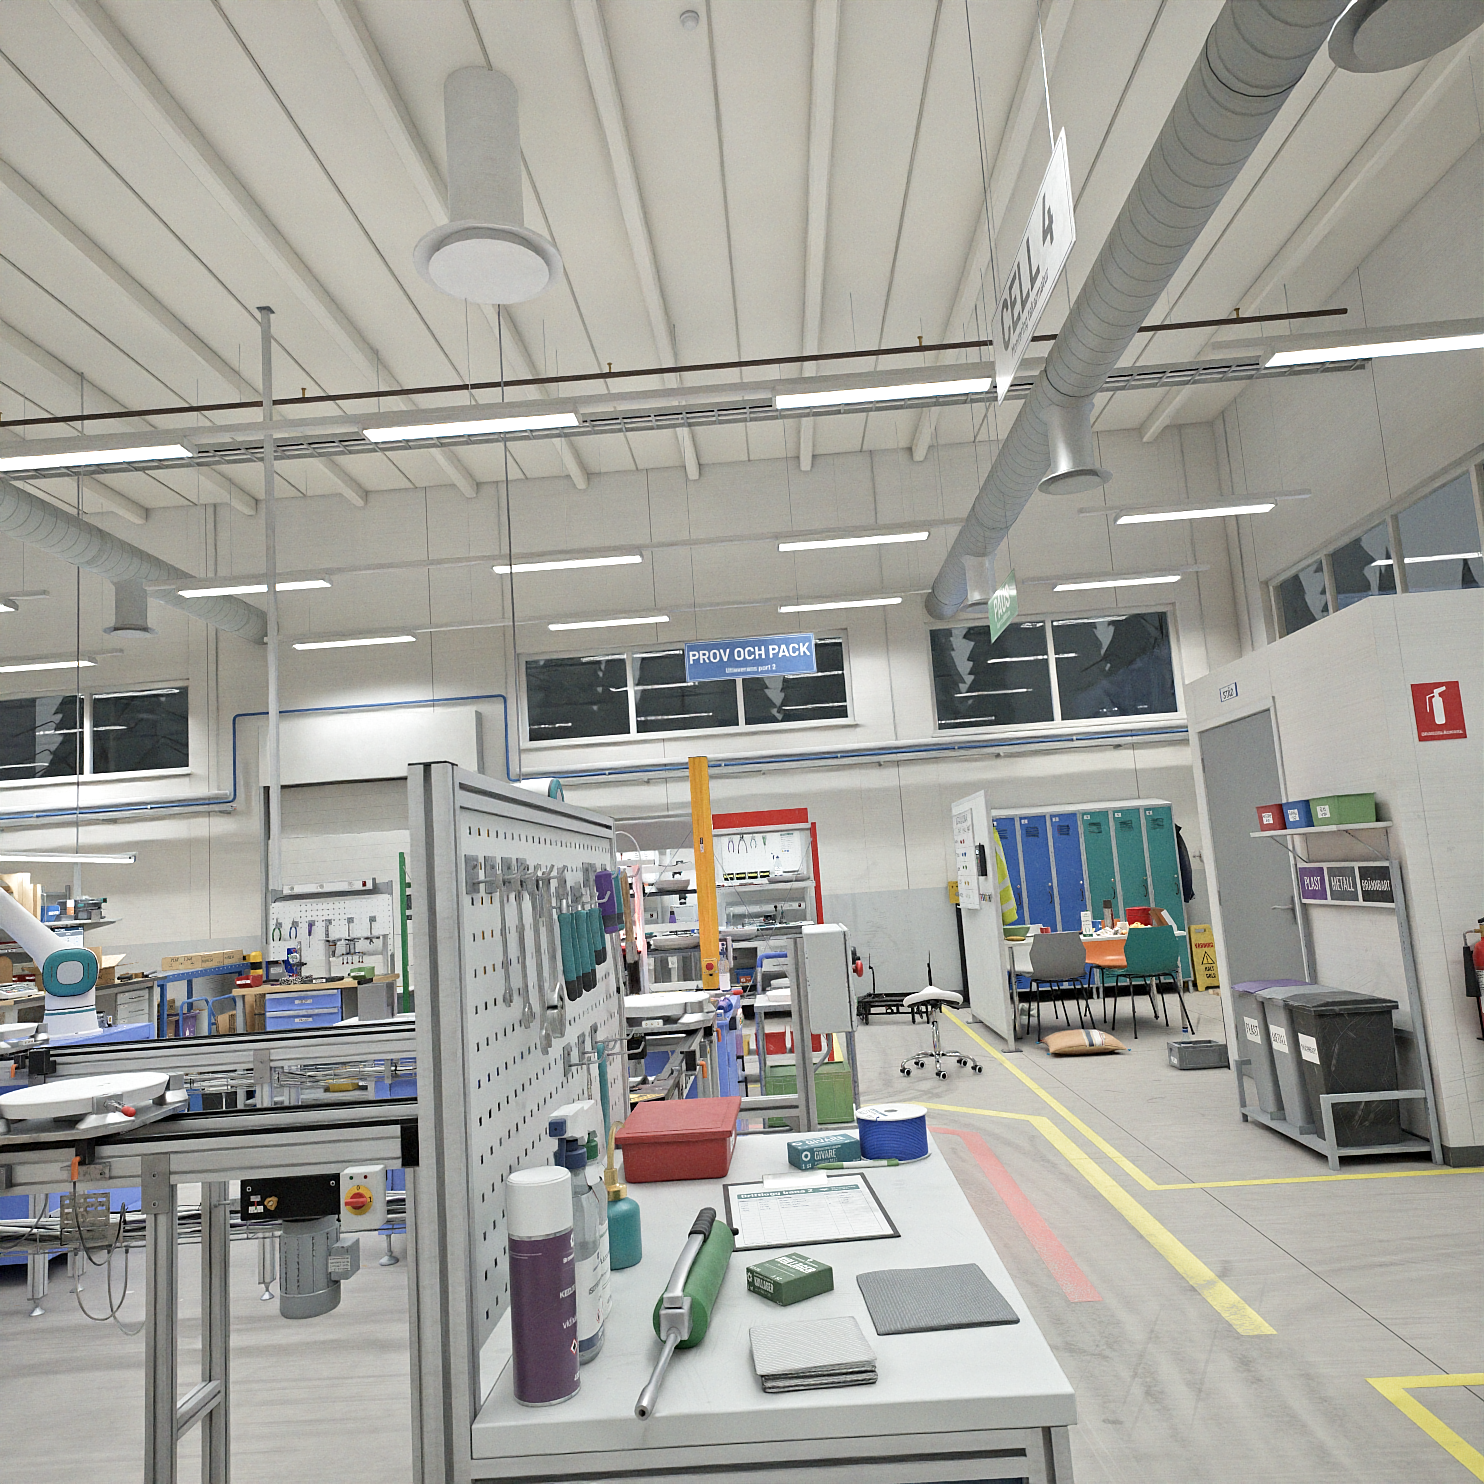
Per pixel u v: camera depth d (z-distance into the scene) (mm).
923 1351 1132
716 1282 1271
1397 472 8489
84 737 11954
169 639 11958
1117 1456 2574
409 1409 3064
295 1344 3583
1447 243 7711
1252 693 6157
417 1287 2359
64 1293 4260
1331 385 9354
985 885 8527
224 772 11757
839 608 11720
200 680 11890
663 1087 2521
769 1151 1996
